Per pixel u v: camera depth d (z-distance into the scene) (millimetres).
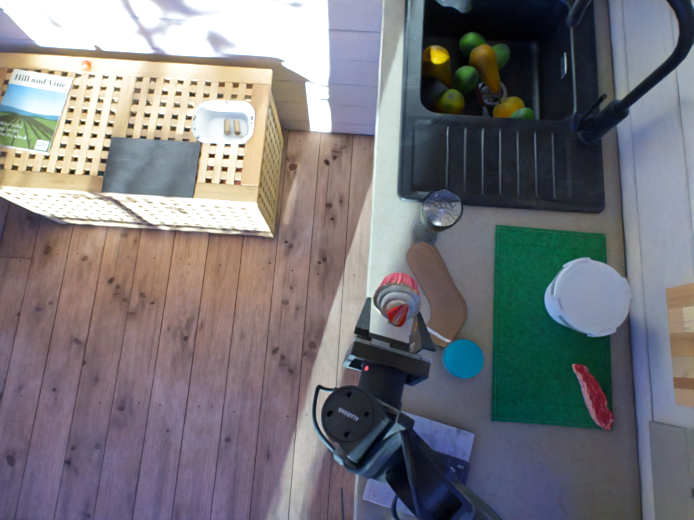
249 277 1890
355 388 461
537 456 903
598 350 944
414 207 1013
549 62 1203
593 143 1035
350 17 1330
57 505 1702
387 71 1085
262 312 1859
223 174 1456
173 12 1361
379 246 993
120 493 1712
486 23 1221
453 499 461
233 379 1802
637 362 931
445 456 878
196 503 1706
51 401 1782
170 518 1695
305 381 1802
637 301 944
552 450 906
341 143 2019
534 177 1027
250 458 1740
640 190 962
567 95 1098
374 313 962
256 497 1712
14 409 1775
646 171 946
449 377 935
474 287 975
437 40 1278
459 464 876
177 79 1527
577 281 882
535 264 982
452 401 925
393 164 1034
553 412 917
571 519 879
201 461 1738
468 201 1008
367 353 535
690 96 837
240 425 1766
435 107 1202
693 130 823
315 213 1950
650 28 965
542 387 927
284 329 1845
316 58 1530
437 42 1278
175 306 1863
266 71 1534
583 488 891
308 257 1909
